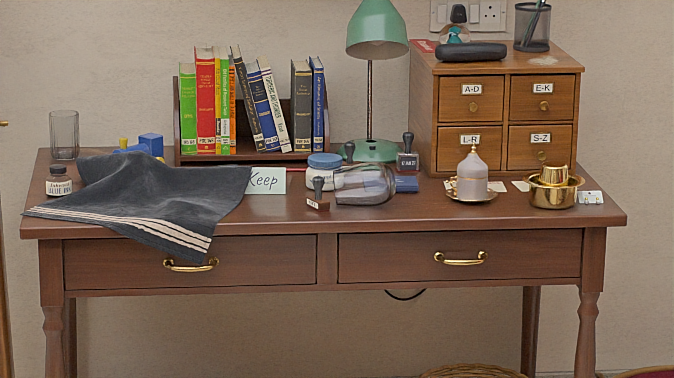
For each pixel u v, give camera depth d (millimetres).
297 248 3275
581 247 3354
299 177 3517
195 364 3937
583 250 3339
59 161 3614
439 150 3510
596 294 3370
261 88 3577
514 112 3508
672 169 3932
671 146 3915
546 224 3276
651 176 3931
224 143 3589
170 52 3717
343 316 3944
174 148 3604
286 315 3927
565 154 3549
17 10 3653
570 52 3822
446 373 3766
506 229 3317
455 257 3317
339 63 3768
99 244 3227
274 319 3927
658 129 3900
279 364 3961
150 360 3921
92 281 3246
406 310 3958
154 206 3291
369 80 3702
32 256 3816
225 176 3379
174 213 3212
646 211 3955
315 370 3976
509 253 3328
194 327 3910
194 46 3660
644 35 3830
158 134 3565
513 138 3524
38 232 3165
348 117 3807
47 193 3349
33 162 3754
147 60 3717
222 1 3698
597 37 3819
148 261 3248
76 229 3171
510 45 3703
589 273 3351
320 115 3597
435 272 3322
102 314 3875
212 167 3388
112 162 3376
